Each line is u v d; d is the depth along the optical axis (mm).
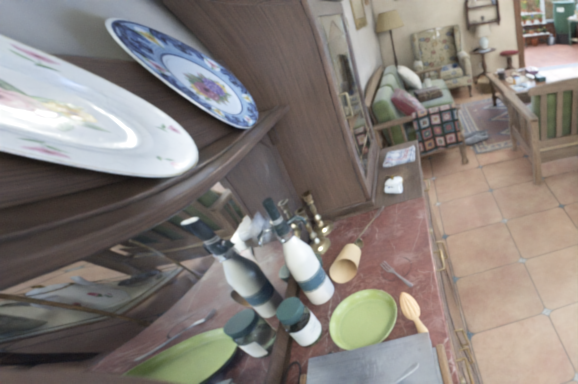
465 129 4008
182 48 680
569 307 1973
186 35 758
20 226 395
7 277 336
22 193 442
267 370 650
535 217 2630
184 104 642
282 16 782
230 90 750
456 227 2592
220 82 734
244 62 811
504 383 1622
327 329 828
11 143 425
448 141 3108
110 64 569
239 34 776
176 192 469
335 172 1141
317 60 886
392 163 1531
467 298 2061
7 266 338
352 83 1402
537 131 2663
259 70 833
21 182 445
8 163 446
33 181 451
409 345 745
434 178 3177
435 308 887
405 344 747
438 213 2744
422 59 4864
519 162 3296
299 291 939
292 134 989
